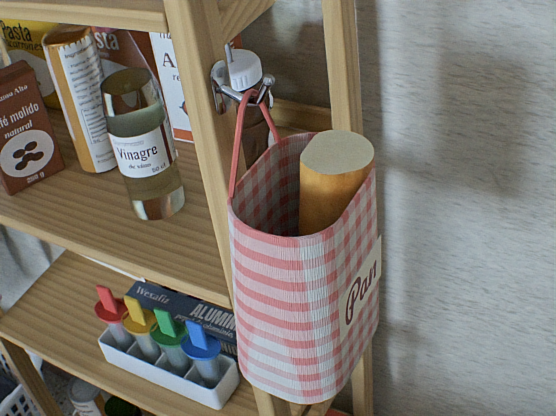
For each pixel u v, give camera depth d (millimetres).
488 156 808
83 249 773
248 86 724
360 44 800
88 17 534
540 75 707
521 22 680
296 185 643
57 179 875
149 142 719
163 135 729
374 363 1182
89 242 773
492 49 718
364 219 565
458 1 703
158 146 728
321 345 577
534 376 1004
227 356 970
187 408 967
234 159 536
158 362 982
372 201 573
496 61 725
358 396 1150
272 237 509
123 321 973
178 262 732
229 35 541
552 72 697
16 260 1661
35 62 946
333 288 547
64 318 1127
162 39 805
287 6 816
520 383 1030
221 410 958
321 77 859
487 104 764
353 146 570
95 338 1087
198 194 815
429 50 759
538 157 772
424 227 930
